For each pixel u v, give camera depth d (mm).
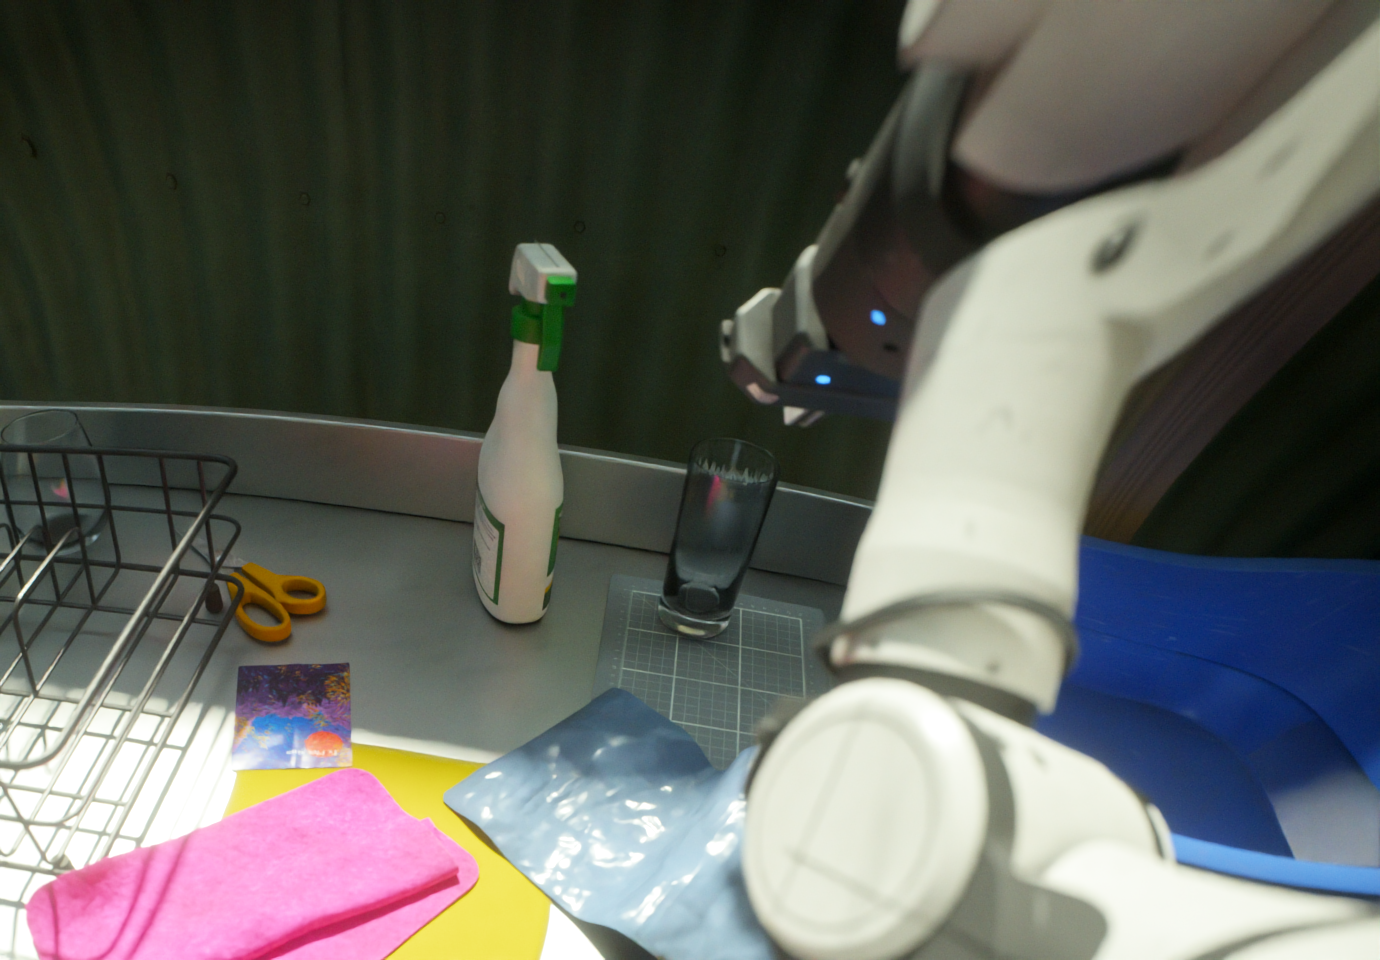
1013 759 238
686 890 561
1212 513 1020
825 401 444
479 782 640
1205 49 275
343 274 983
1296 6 273
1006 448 256
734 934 555
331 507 826
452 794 638
